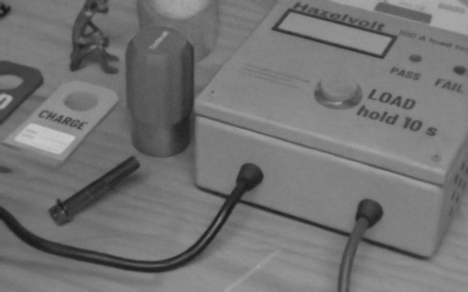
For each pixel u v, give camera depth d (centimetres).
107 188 82.4
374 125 77.9
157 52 83.0
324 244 80.9
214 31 99.1
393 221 78.2
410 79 81.9
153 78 83.4
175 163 87.1
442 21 89.8
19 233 80.1
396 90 80.9
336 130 77.4
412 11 89.3
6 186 84.7
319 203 79.9
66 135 88.5
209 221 82.4
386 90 80.9
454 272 79.1
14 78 94.7
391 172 76.4
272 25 86.7
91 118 90.2
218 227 78.1
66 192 84.4
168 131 86.3
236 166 81.2
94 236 81.0
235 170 81.4
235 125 79.4
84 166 86.6
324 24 86.8
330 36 85.6
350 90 79.2
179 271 78.6
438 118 78.6
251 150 79.9
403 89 81.0
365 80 81.7
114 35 99.7
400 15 88.8
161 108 84.7
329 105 79.1
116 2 103.7
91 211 82.9
